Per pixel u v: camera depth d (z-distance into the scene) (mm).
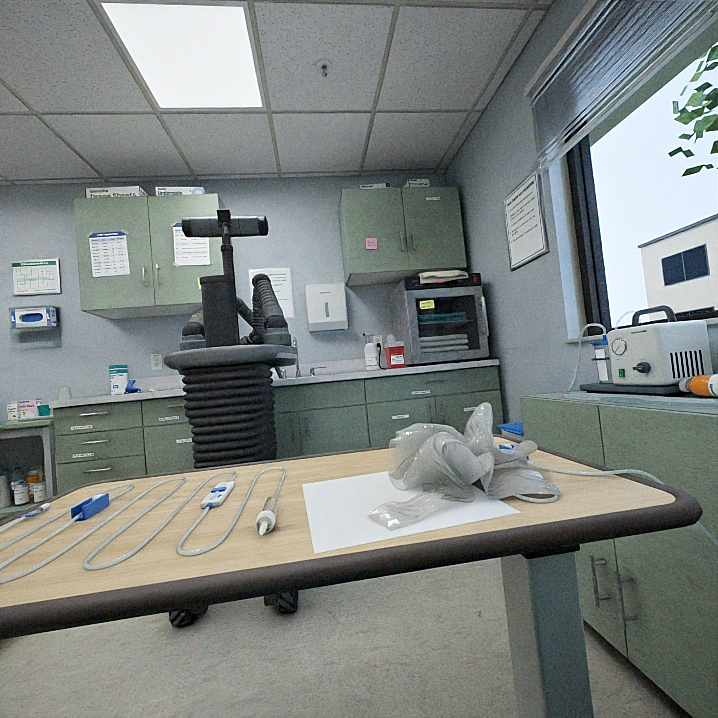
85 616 252
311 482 499
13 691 1119
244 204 2651
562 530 298
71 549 352
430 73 1855
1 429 1999
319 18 1515
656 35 1114
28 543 377
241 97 1898
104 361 2488
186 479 581
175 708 1006
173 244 2269
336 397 2071
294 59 1698
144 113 1949
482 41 1698
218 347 1373
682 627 778
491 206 2196
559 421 1116
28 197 2481
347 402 2077
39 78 1671
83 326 2483
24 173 2350
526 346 1967
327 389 2067
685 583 763
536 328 1866
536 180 1744
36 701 1074
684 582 765
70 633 1371
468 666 1053
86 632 1368
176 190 2364
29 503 2148
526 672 486
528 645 475
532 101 1740
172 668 1152
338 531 335
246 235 1741
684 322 977
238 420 1387
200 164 2431
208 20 1483
